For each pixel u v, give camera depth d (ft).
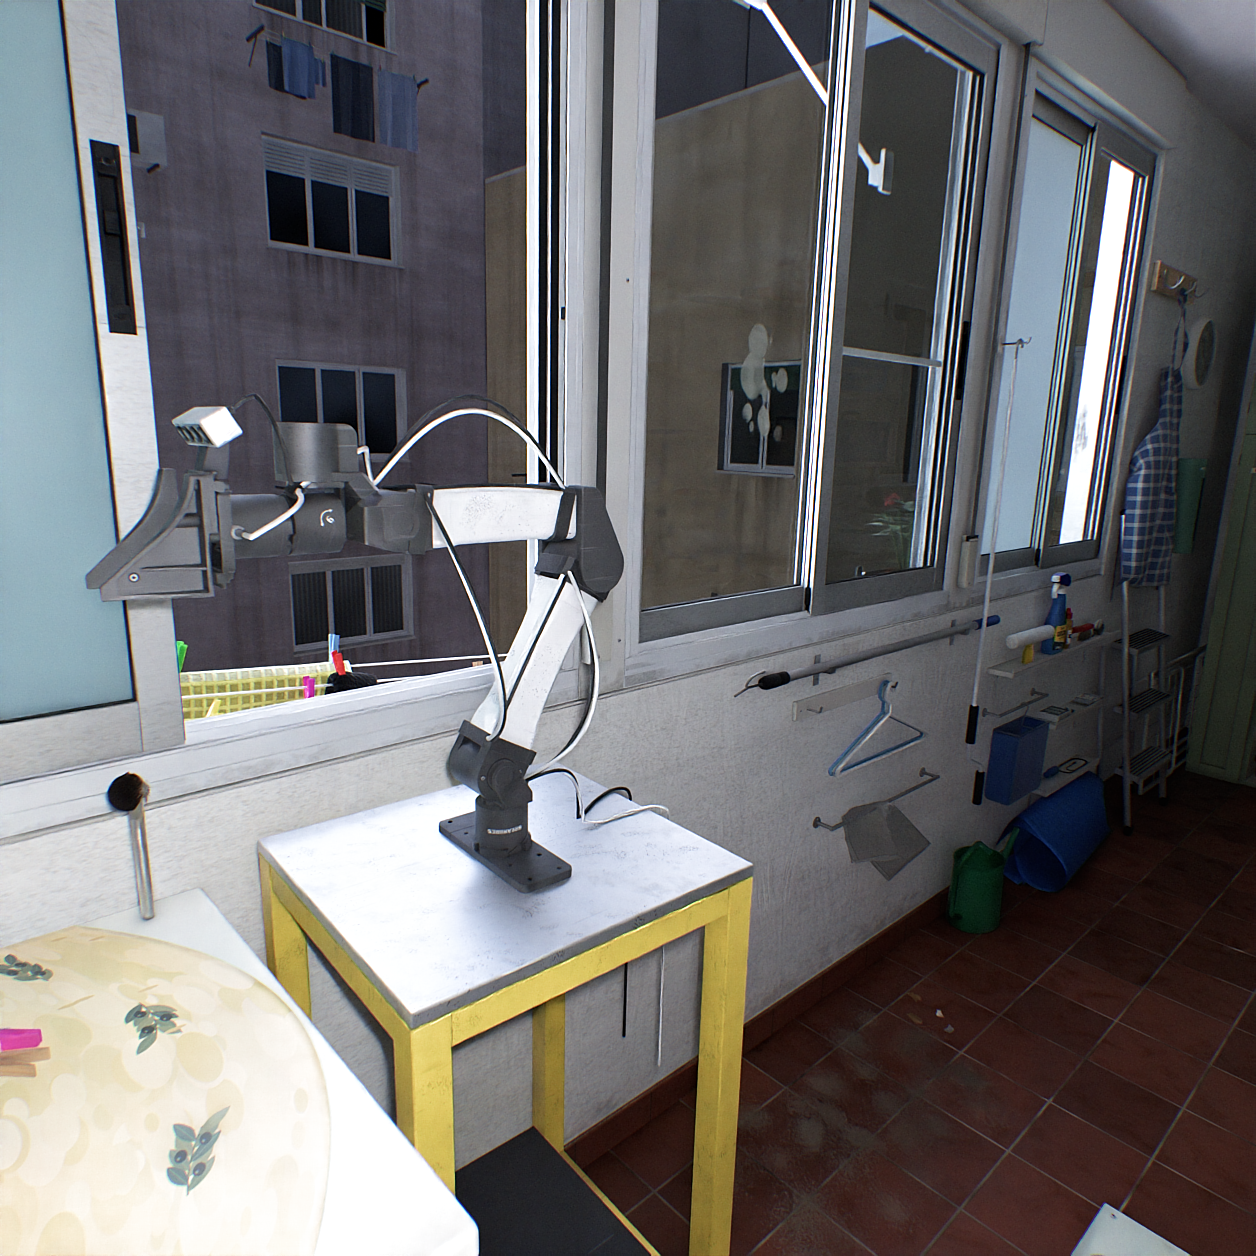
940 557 7.376
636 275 4.536
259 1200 1.990
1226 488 12.807
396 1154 2.128
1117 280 9.415
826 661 6.200
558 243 4.290
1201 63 8.433
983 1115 5.958
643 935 3.018
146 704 3.316
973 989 7.325
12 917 3.087
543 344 4.455
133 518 3.172
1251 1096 6.195
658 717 5.225
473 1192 4.035
